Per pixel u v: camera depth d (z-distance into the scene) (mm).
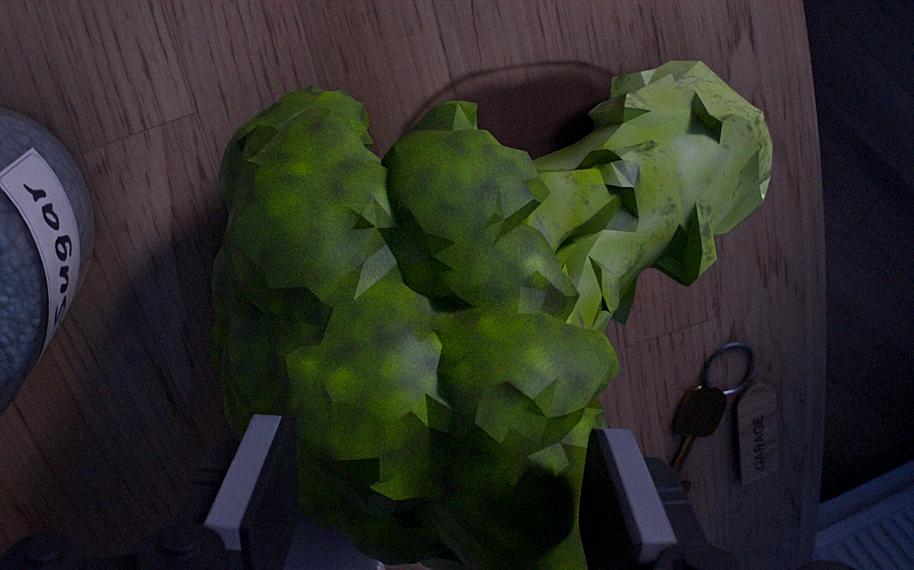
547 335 148
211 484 120
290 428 135
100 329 269
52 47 227
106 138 243
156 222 258
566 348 147
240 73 243
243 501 109
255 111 249
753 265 305
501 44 254
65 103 235
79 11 224
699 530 114
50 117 236
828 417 1564
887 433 1628
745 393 325
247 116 249
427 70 254
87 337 269
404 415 146
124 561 99
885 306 1475
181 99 243
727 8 260
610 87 266
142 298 267
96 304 265
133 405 283
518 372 143
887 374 1553
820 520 1627
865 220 1382
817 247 307
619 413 321
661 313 306
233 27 237
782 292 312
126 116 241
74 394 277
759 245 301
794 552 383
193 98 243
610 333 305
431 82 255
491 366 144
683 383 321
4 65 225
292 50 243
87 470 291
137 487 298
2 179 187
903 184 1366
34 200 199
